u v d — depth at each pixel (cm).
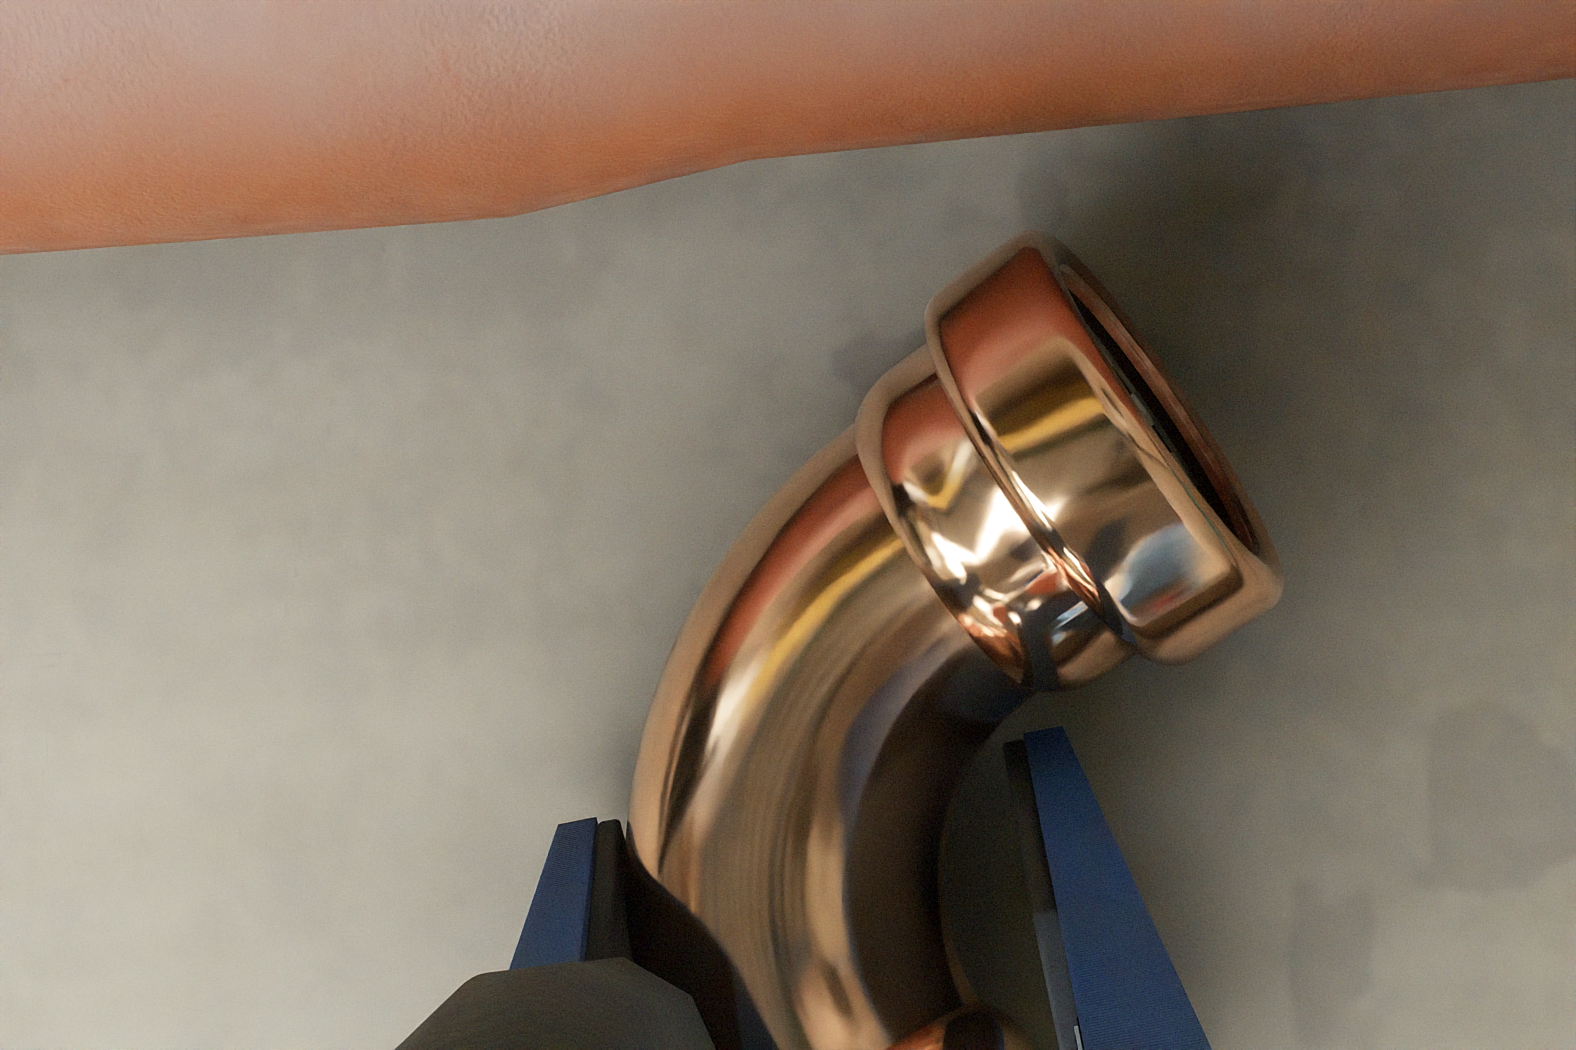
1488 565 28.5
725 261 28.8
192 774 29.1
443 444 28.9
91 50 23.3
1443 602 28.5
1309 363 28.5
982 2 23.7
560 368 28.9
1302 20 24.0
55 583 29.1
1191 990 28.6
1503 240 28.4
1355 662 28.5
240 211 25.0
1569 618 28.4
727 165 28.8
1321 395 28.5
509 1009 7.1
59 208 24.7
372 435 29.0
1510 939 28.5
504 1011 7.1
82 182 24.3
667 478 28.8
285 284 29.0
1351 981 28.6
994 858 28.7
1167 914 28.6
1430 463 28.5
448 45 23.3
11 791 29.2
